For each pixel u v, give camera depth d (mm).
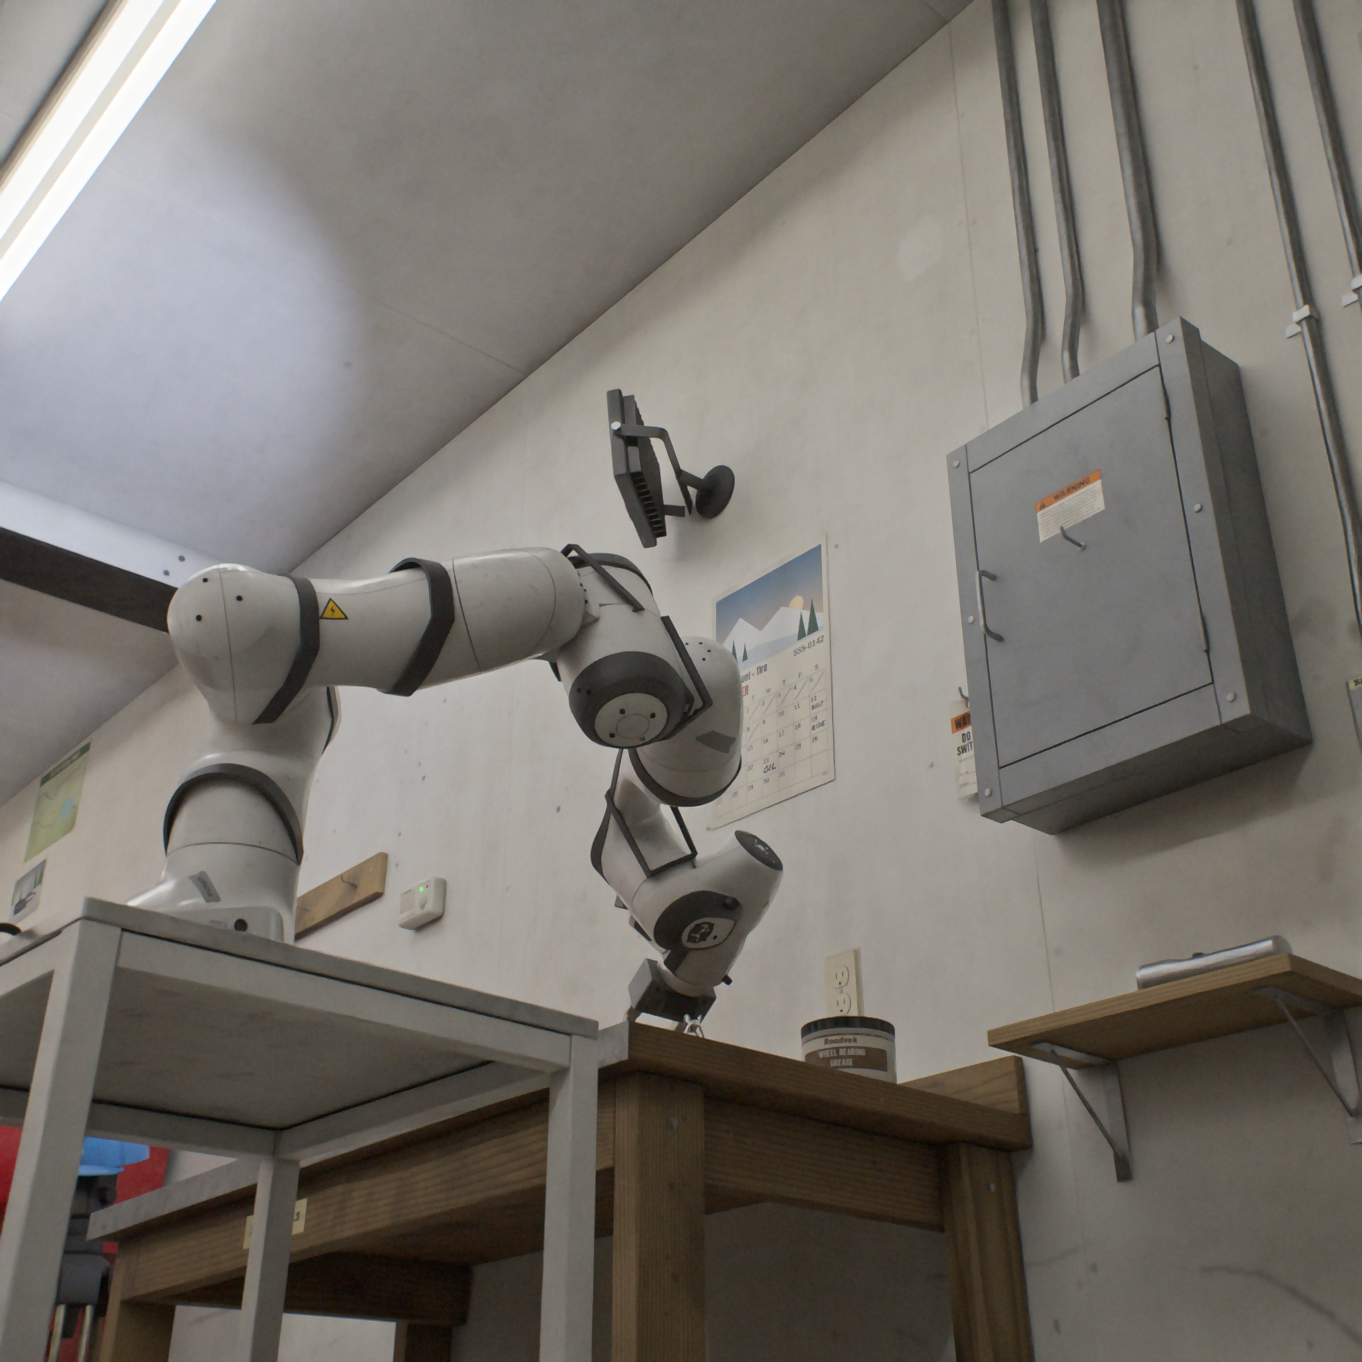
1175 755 1892
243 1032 1310
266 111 3017
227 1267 2248
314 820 3835
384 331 3543
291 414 3803
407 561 1506
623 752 1761
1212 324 2180
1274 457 2039
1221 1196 1804
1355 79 2129
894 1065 1971
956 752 2275
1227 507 1943
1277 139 2185
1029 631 2081
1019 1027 1878
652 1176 1658
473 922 3155
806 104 2994
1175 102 2361
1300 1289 1712
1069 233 2416
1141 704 1912
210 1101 1504
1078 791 1983
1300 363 2054
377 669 1472
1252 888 1883
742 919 1876
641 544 3098
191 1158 3785
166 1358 2487
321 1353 3109
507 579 1479
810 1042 1978
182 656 1422
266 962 1157
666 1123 1693
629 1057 1657
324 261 3356
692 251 3277
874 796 2399
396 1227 1975
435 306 3472
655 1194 1653
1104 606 1999
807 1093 1794
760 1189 1793
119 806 4876
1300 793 1873
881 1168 1921
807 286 2928
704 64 2916
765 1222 2316
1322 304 2057
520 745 3219
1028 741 2027
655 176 3146
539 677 3241
